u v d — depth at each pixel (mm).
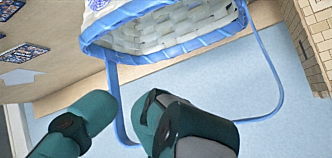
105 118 122
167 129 61
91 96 123
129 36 358
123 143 297
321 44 313
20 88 703
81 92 809
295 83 540
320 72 315
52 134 106
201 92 641
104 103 122
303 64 394
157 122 74
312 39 317
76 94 819
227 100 610
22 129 956
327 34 311
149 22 367
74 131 107
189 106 63
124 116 756
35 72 602
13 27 373
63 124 111
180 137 56
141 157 726
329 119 510
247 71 588
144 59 369
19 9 326
